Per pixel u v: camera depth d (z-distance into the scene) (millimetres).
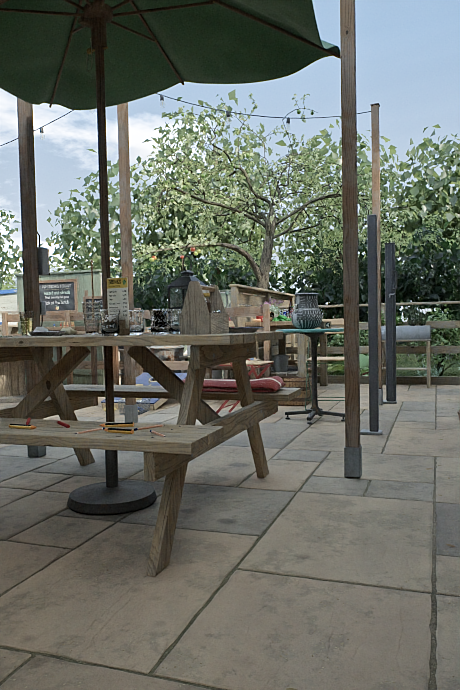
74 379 6995
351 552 1996
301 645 1426
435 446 3657
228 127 26281
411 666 1330
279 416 4967
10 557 2013
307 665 1342
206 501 2608
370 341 4039
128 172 4682
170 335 2097
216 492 2746
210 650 1411
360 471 2942
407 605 1617
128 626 1535
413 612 1577
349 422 2948
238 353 2485
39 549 2080
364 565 1886
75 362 2634
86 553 2033
